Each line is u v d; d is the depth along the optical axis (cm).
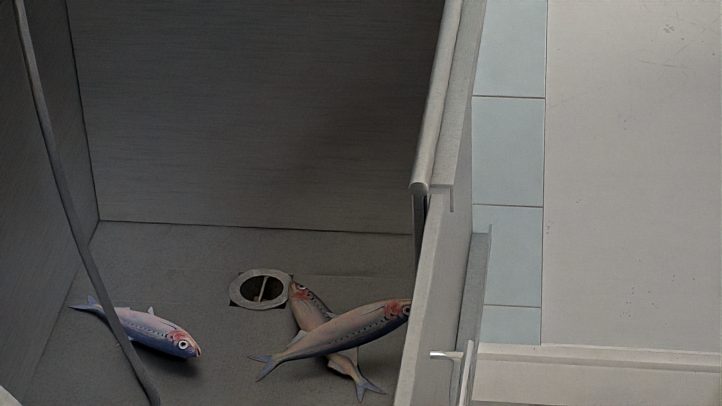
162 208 275.2
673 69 268.0
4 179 233.9
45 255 252.4
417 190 194.4
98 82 263.4
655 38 265.4
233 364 249.5
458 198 242.4
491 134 278.0
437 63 213.2
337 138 263.4
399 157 263.9
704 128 273.1
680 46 265.6
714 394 300.6
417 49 252.9
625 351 299.1
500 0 264.4
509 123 276.4
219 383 246.4
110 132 268.3
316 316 251.8
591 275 291.9
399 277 263.5
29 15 241.1
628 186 281.0
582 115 274.7
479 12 226.9
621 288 292.6
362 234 272.4
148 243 272.9
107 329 256.8
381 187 267.4
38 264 249.5
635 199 282.2
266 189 270.5
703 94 269.7
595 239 287.7
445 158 201.1
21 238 241.7
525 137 277.5
